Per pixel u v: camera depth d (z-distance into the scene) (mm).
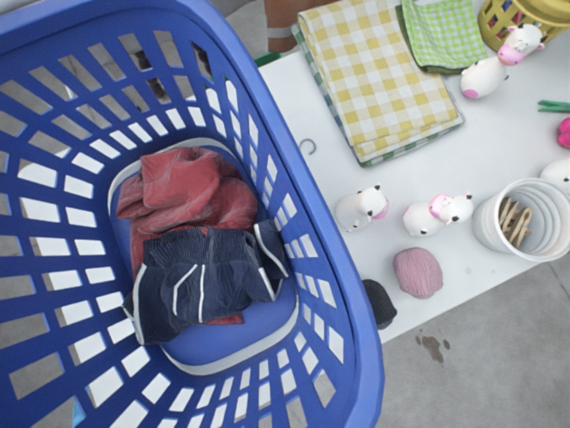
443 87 472
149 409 339
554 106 485
